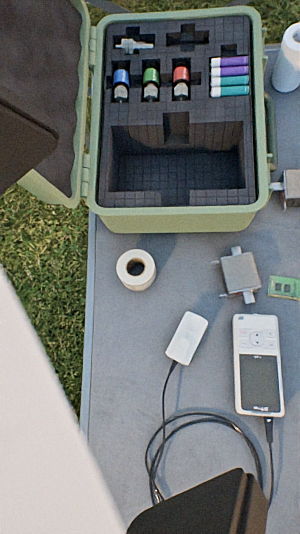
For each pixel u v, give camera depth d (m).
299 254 0.539
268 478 0.463
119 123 0.523
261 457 0.469
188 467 0.471
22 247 1.225
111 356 0.516
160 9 1.435
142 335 0.521
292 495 0.457
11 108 0.083
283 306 0.520
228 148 0.568
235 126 0.522
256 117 0.507
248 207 0.470
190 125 0.520
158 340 0.517
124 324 0.527
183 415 0.482
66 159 0.484
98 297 0.541
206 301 0.529
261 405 0.457
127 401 0.497
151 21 0.568
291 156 0.585
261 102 0.512
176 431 0.481
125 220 0.508
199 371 0.502
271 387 0.463
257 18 0.550
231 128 0.526
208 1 1.461
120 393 0.501
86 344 0.522
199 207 0.475
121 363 0.512
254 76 0.528
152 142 0.556
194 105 0.523
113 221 0.512
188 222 0.512
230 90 0.524
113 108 0.531
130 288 0.534
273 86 0.623
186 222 0.512
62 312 1.158
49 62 0.471
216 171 0.570
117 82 0.544
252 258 0.512
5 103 0.081
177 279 0.541
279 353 0.477
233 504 0.071
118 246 0.562
